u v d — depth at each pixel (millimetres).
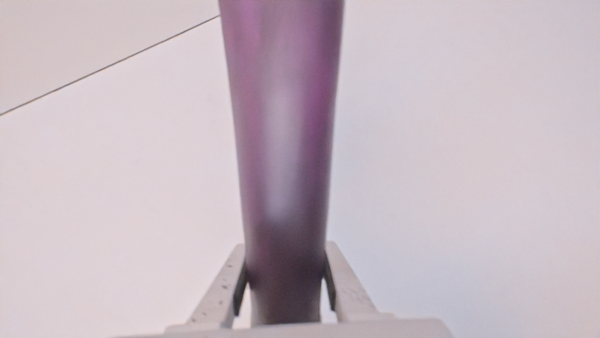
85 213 251
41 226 247
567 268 282
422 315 264
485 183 287
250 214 87
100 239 249
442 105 295
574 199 293
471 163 289
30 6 188
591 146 303
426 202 279
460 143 291
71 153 257
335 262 101
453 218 280
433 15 309
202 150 267
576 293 280
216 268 254
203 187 263
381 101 290
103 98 266
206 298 81
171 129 268
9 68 220
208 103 274
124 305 244
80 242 248
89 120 262
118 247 250
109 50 254
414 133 288
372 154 281
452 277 271
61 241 246
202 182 263
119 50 260
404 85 295
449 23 309
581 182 297
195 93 274
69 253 246
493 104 301
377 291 263
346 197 273
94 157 258
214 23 286
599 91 314
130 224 253
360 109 287
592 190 296
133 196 256
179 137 267
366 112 287
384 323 52
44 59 228
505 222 284
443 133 291
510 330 269
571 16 324
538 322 273
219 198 263
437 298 267
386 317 73
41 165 254
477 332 266
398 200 277
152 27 256
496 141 295
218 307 78
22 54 215
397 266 268
